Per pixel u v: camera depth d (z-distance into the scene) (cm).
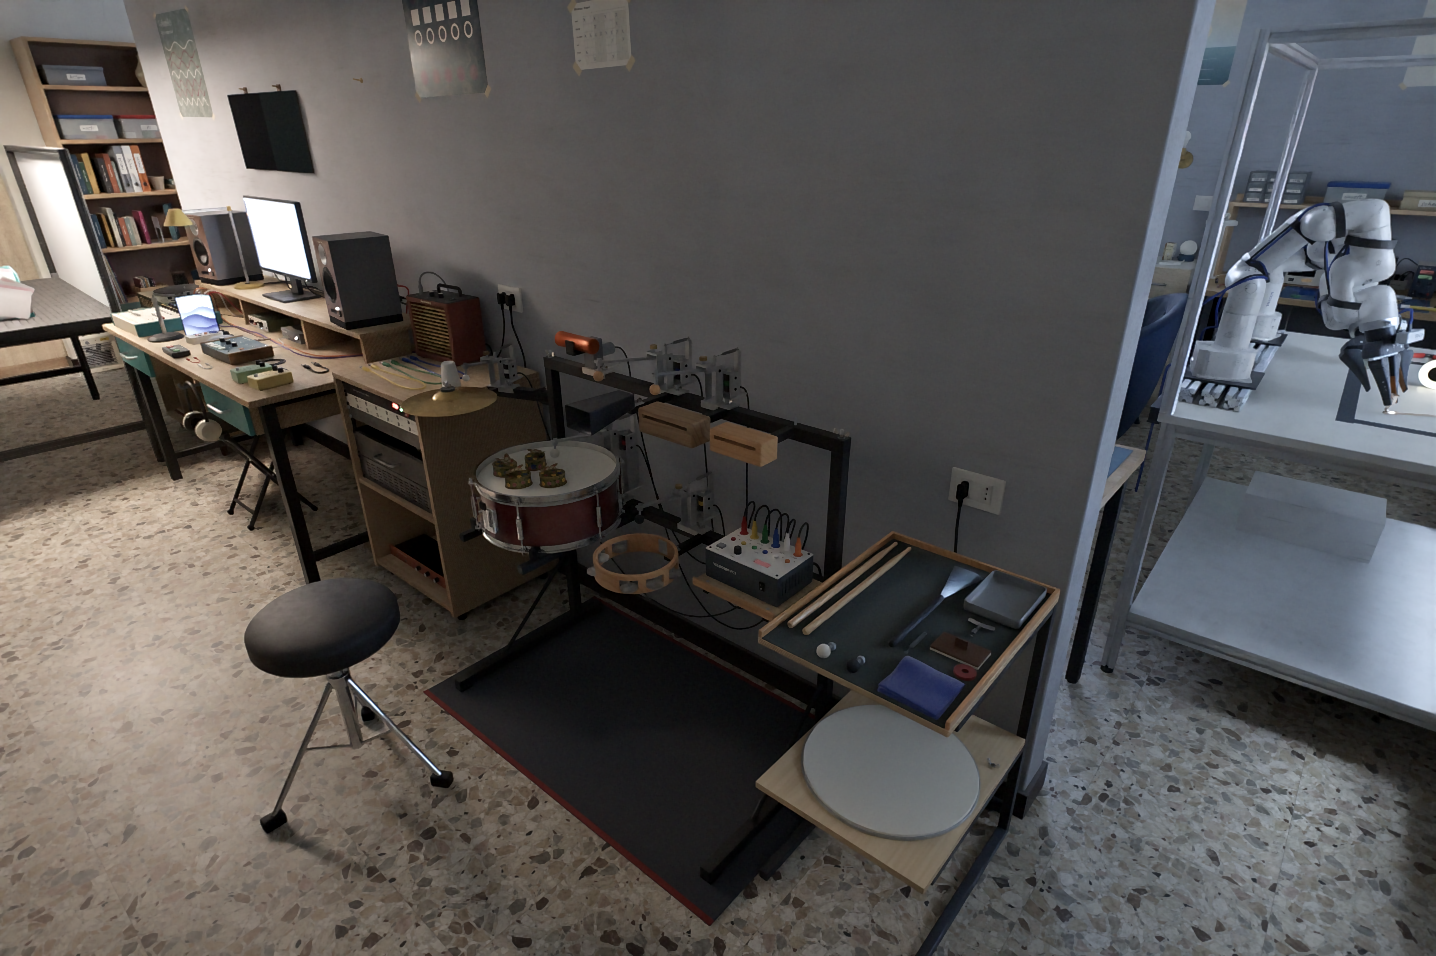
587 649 243.4
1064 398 146.2
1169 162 126.9
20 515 331.3
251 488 354.7
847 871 171.3
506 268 248.9
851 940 156.8
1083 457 147.5
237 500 328.2
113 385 497.9
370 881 169.7
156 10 363.7
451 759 202.3
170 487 356.2
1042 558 159.8
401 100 256.8
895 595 153.0
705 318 199.5
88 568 291.1
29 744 208.0
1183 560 247.6
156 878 170.7
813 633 141.8
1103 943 156.0
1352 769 197.4
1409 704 186.0
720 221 186.1
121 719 216.6
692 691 225.1
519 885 168.6
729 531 220.0
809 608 146.8
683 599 244.5
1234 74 401.6
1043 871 171.0
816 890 167.1
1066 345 142.9
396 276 297.0
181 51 360.0
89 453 394.0
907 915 161.7
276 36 297.5
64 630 255.2
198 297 312.4
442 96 241.5
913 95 146.3
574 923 160.5
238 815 186.2
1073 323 140.8
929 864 138.6
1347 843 177.2
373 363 262.1
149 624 258.0
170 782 195.7
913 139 149.0
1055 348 144.3
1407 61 232.3
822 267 171.6
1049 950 154.7
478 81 227.7
